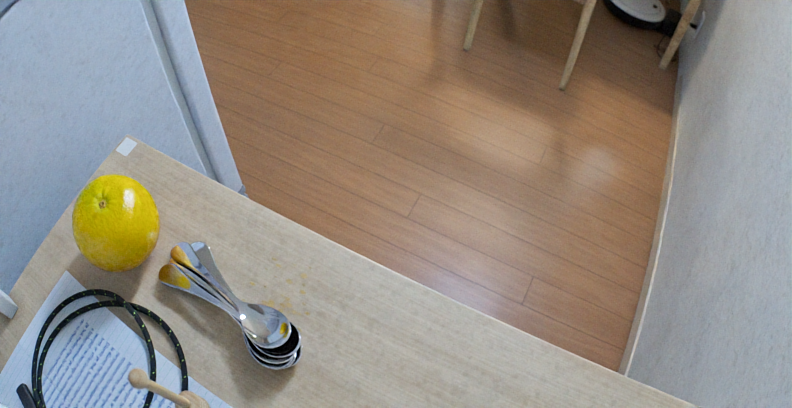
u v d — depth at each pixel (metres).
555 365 0.356
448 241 1.380
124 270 0.353
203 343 0.354
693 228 1.106
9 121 0.354
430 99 1.648
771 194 0.725
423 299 0.382
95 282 0.372
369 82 1.678
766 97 0.854
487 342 0.365
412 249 1.363
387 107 1.622
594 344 1.234
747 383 0.572
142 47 0.495
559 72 1.758
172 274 0.368
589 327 1.259
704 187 1.124
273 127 1.564
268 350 0.336
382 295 0.382
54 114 0.410
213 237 0.401
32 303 0.355
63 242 0.389
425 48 1.782
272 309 0.348
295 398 0.338
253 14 1.872
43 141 0.409
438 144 1.551
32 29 0.336
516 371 0.354
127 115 0.521
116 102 0.494
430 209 1.430
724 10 1.325
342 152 1.521
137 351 0.345
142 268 0.382
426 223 1.406
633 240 1.401
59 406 0.312
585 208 1.453
